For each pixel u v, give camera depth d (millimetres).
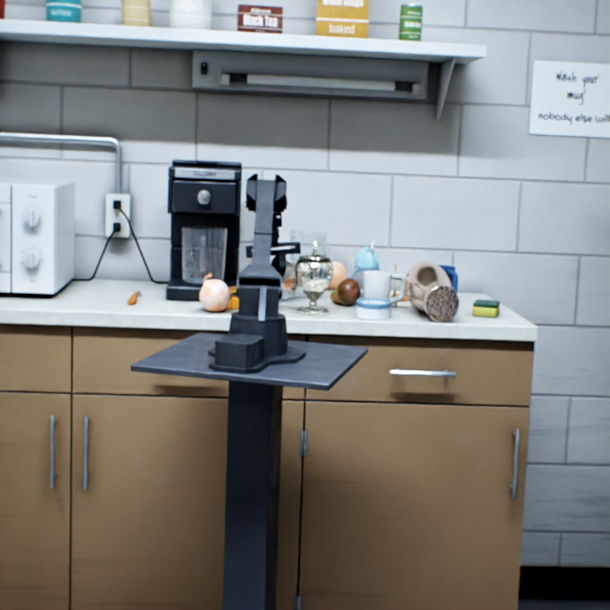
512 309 3417
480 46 3024
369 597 2879
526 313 3422
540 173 3365
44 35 2980
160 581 2836
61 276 2973
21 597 2817
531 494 3503
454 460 2844
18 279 2853
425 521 2861
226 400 2783
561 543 3531
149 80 3251
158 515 2812
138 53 3239
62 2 3023
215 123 3281
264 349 2356
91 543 2810
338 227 3347
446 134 3330
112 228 3252
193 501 2813
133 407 2770
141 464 2791
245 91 3274
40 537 2799
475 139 3338
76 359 2744
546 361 3447
